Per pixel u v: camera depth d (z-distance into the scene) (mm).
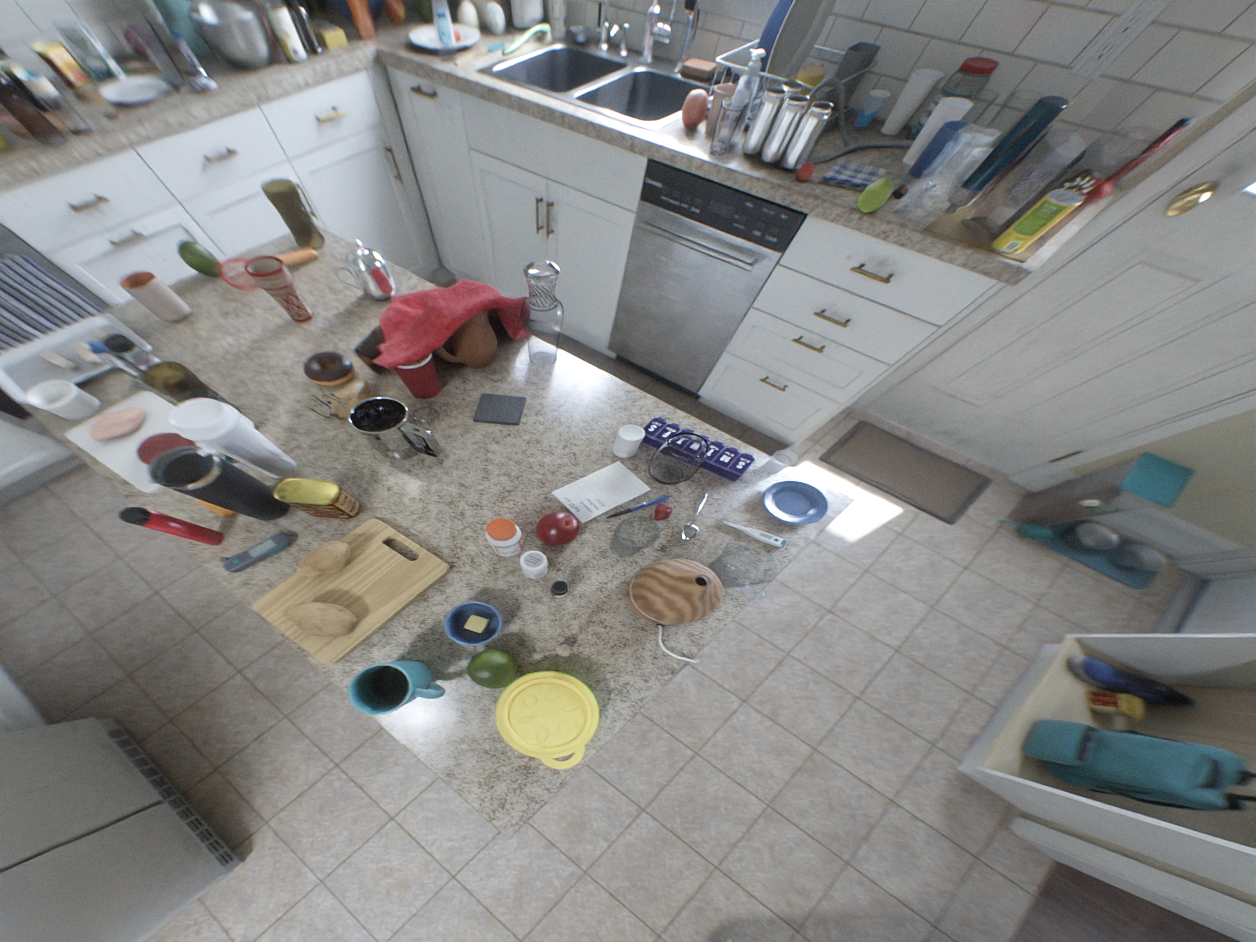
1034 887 1141
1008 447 1579
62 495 1672
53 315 1231
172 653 1414
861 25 978
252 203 1397
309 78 1248
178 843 1071
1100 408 1315
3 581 1524
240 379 731
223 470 474
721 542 597
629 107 1288
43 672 1391
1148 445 1317
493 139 1314
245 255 872
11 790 938
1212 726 1069
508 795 471
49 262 1178
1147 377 1192
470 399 709
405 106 1407
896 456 1711
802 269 1093
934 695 1344
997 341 1329
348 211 1608
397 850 1185
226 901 1140
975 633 1424
